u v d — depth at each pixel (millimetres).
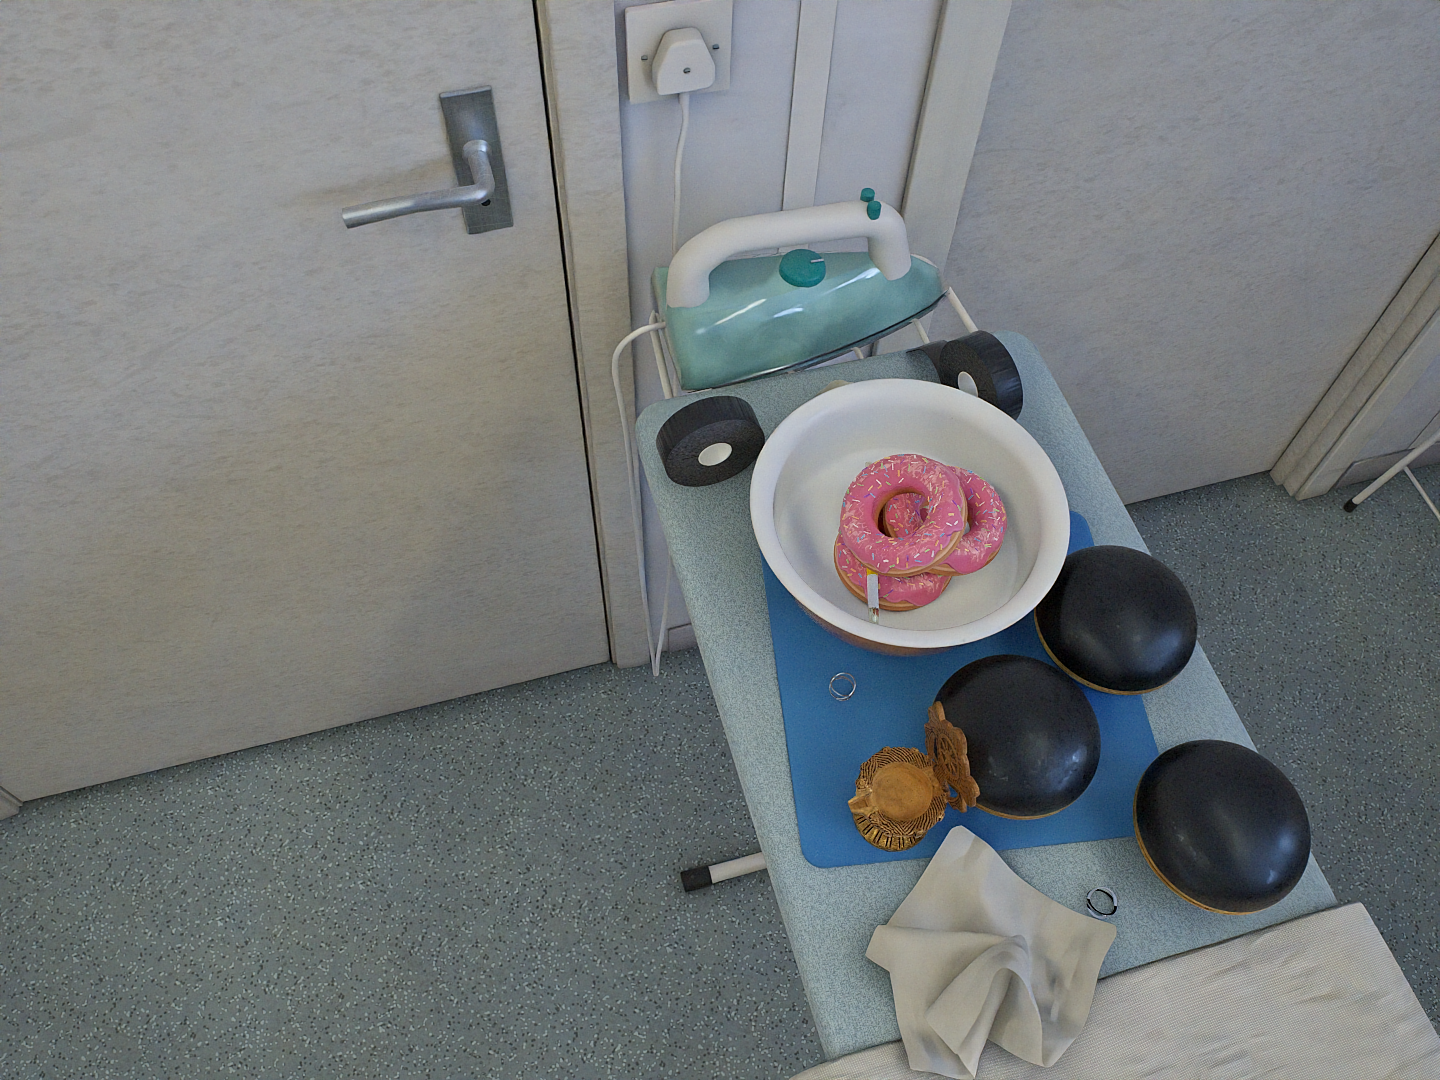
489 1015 1579
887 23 992
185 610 1419
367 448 1266
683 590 938
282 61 869
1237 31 1186
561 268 1127
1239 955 787
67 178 896
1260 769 780
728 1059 1558
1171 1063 749
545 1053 1555
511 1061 1549
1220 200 1410
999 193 1293
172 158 909
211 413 1154
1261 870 746
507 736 1791
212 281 1020
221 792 1731
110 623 1397
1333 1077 744
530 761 1771
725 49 958
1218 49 1200
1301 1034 758
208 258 999
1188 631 841
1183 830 759
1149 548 2003
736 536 955
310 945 1619
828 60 1004
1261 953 788
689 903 1666
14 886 1647
